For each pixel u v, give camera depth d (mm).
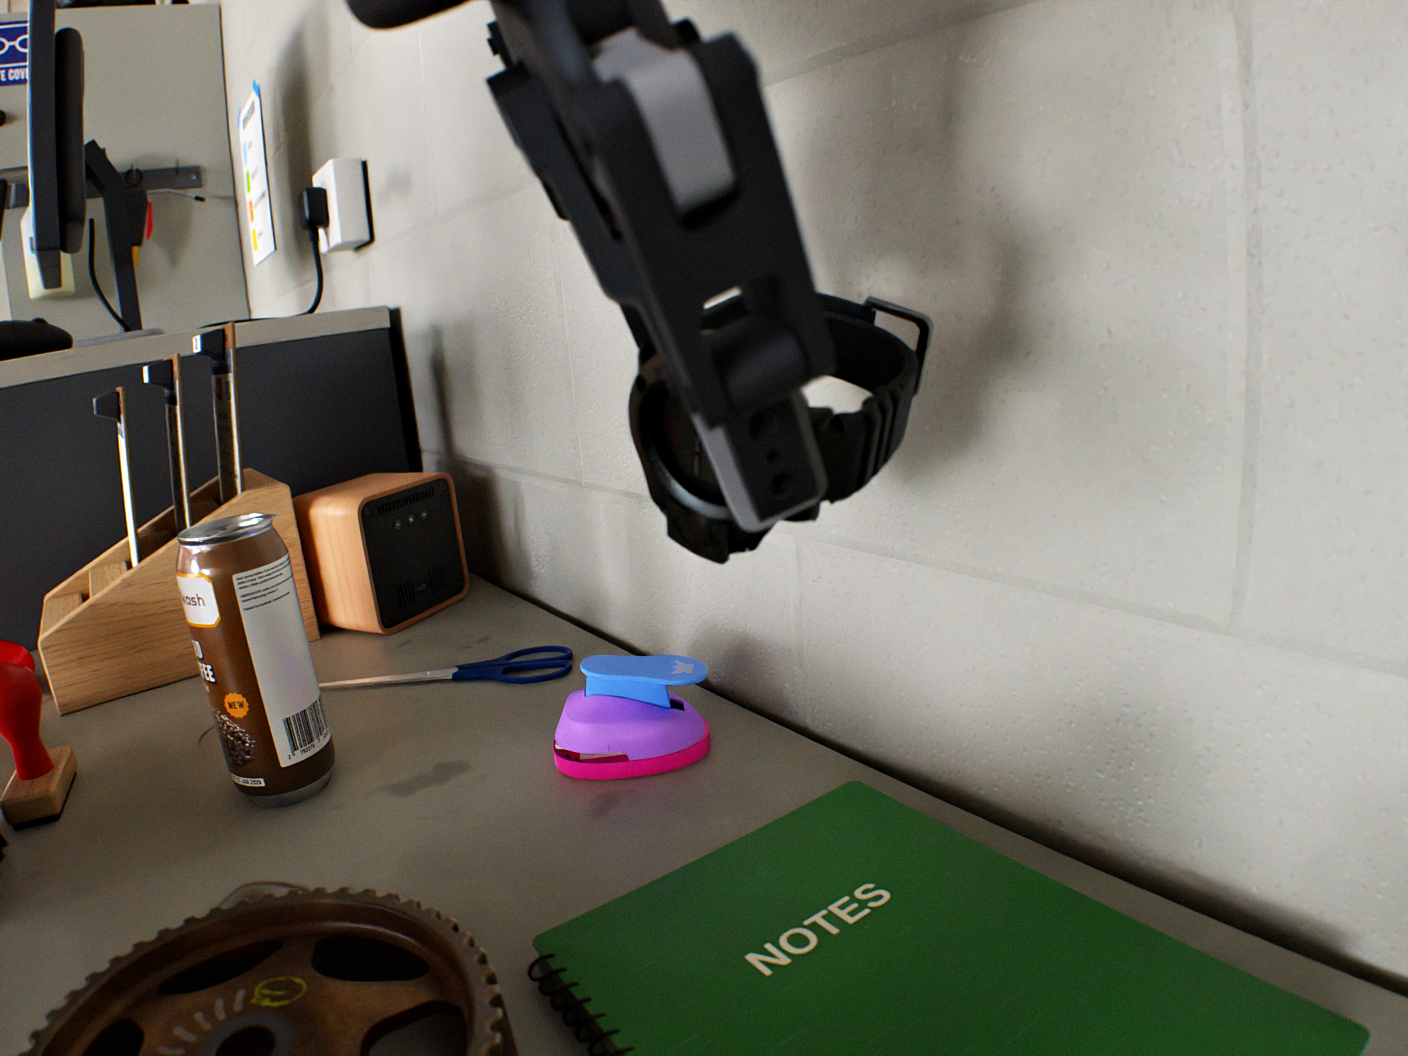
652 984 244
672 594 501
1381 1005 202
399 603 605
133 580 507
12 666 362
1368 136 182
